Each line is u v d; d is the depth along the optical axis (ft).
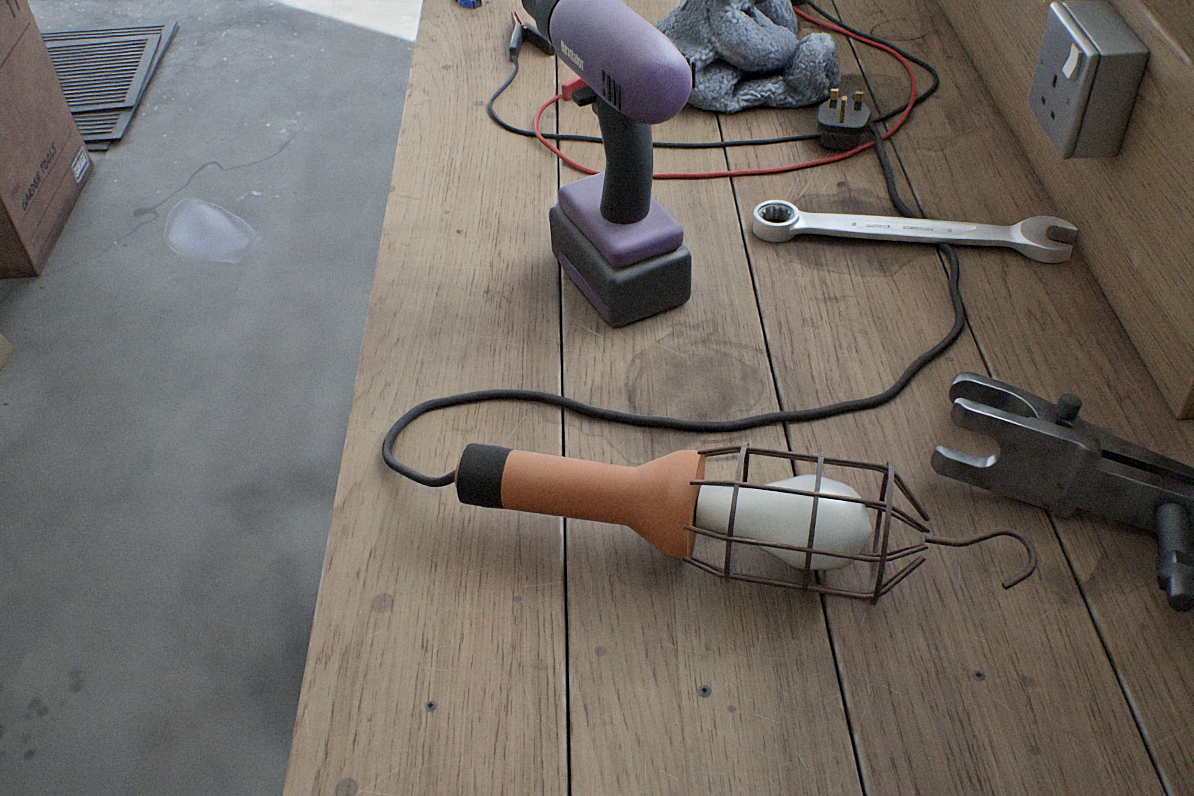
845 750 2.016
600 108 2.591
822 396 2.667
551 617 2.248
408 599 2.294
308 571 6.099
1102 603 2.218
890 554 2.275
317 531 6.299
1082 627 2.179
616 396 2.699
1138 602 2.216
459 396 2.689
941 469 2.408
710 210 3.237
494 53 3.982
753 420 2.591
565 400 2.664
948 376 2.698
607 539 2.386
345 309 7.711
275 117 9.635
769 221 3.184
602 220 2.802
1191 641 2.147
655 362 2.780
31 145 8.140
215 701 5.543
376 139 9.304
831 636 2.199
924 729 2.038
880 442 2.553
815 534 2.135
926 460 2.507
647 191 2.729
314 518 6.368
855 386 2.687
